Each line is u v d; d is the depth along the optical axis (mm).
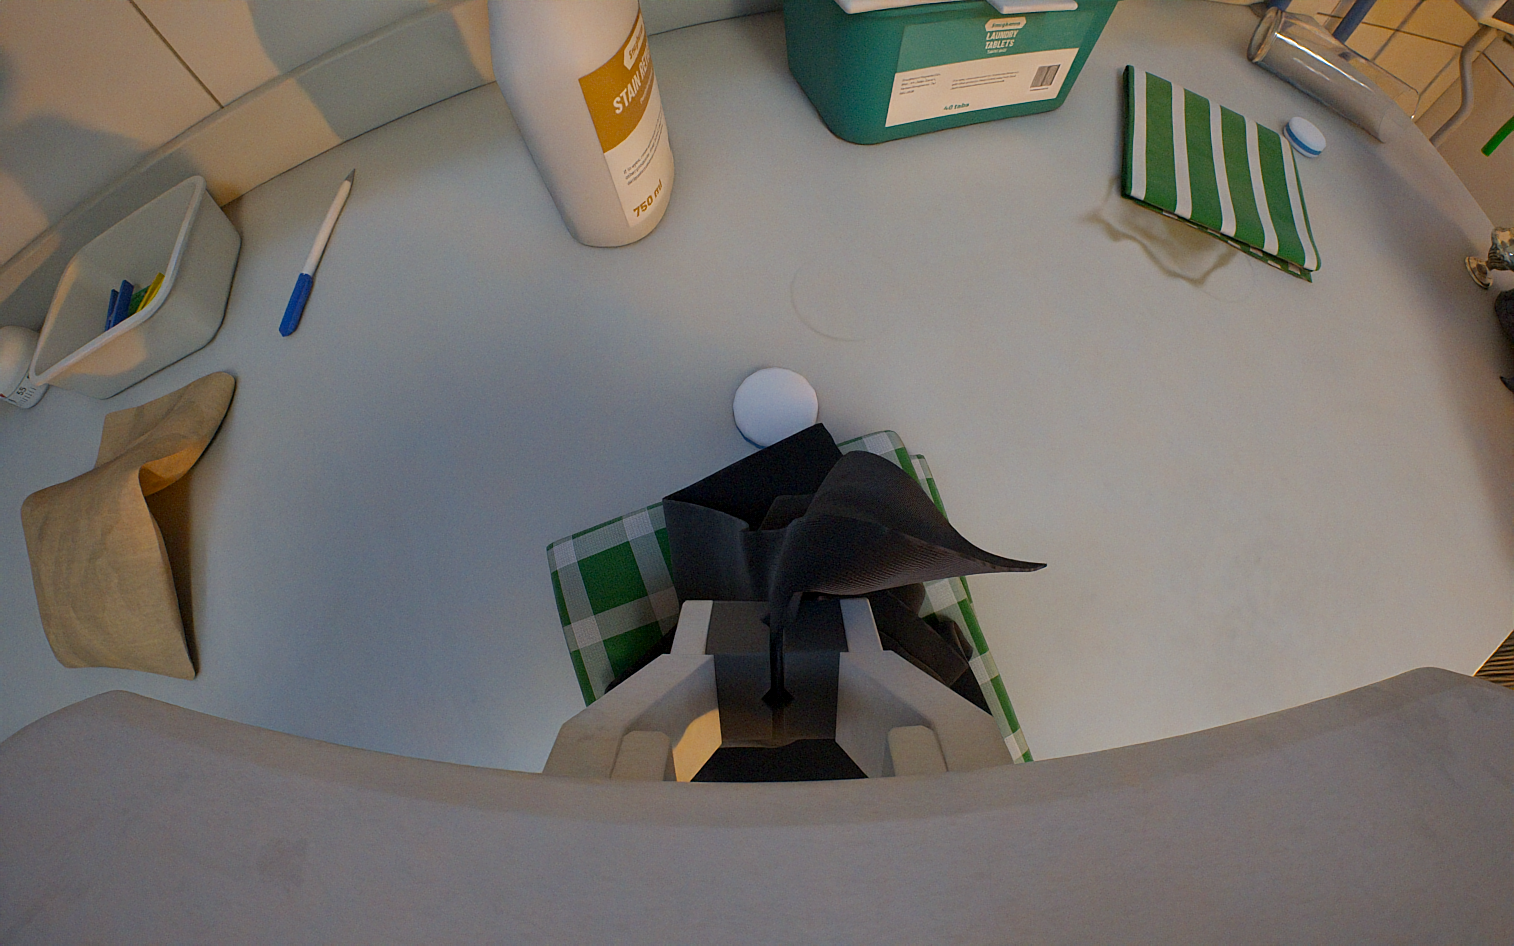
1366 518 247
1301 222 304
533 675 227
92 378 246
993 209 309
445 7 291
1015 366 275
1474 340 293
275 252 310
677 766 74
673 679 73
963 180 316
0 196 209
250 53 257
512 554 244
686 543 190
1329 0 439
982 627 235
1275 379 275
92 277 268
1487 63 521
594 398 269
